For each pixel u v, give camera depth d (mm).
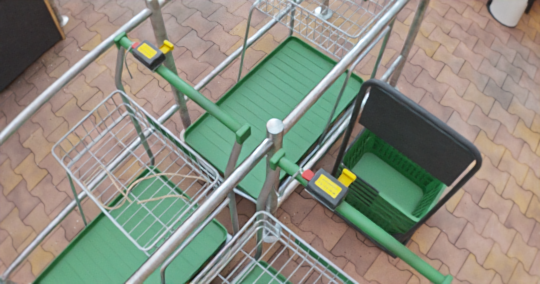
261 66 2222
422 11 1791
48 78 2468
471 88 2400
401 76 2439
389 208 1638
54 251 1931
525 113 2311
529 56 2550
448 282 908
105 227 1797
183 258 1733
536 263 1840
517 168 2127
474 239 1939
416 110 1079
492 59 2521
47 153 2206
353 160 1859
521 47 2589
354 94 2134
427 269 933
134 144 1850
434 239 1951
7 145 2233
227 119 1143
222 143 2003
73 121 2307
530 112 2315
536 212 1987
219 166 1944
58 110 2347
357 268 1896
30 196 2076
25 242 1947
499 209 2012
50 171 2151
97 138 1506
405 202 1829
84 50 2572
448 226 1981
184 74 2455
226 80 2430
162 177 1917
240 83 2153
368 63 2487
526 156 2163
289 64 2231
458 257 1898
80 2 2807
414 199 1835
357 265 1903
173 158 2188
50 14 2408
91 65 2507
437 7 2748
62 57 2550
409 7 2737
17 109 2358
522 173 2110
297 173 1059
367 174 1901
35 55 2500
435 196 1630
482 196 2053
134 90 2405
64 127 2288
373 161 1933
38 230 1983
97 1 2802
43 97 1236
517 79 2443
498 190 2066
